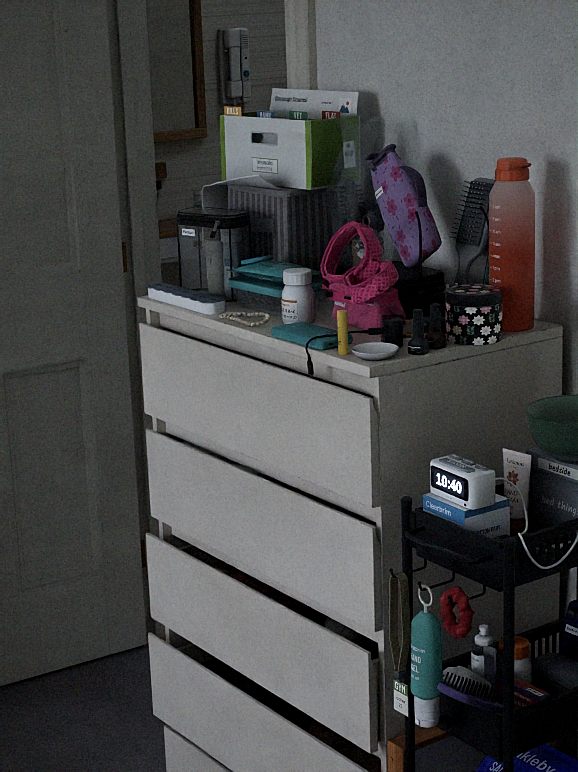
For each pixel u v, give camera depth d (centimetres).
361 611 246.4
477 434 248.6
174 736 308.5
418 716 227.6
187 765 306.1
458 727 232.4
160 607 300.4
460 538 223.8
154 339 286.0
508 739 222.1
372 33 285.7
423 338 239.0
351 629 263.3
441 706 235.0
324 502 268.9
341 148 282.4
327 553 251.4
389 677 248.1
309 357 244.8
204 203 294.0
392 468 239.6
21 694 382.4
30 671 388.6
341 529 246.9
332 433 244.1
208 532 282.4
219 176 461.1
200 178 457.5
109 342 381.7
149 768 344.9
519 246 247.6
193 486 283.9
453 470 225.3
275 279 270.0
